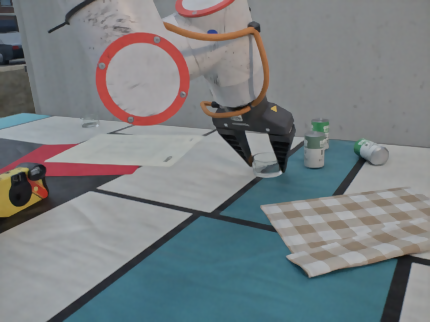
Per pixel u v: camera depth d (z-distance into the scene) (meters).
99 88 0.333
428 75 0.819
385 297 0.350
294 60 0.957
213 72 0.481
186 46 0.438
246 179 0.642
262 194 0.581
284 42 0.956
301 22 0.919
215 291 0.374
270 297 0.360
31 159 0.828
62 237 0.495
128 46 0.327
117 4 0.324
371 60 0.866
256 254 0.430
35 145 0.939
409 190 0.558
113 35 0.330
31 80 1.523
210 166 0.714
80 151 0.859
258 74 0.495
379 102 0.882
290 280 0.382
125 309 0.358
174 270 0.411
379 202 0.528
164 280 0.395
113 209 0.565
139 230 0.499
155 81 0.339
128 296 0.375
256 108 0.526
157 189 0.626
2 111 2.539
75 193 0.632
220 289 0.376
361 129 0.919
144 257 0.438
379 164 0.661
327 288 0.367
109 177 0.694
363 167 0.660
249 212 0.528
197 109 1.147
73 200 0.606
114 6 0.323
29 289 0.396
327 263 0.390
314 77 0.943
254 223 0.497
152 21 0.343
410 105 0.852
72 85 1.409
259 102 0.507
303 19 0.915
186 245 0.457
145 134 0.972
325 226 0.476
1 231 0.522
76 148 0.886
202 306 0.355
